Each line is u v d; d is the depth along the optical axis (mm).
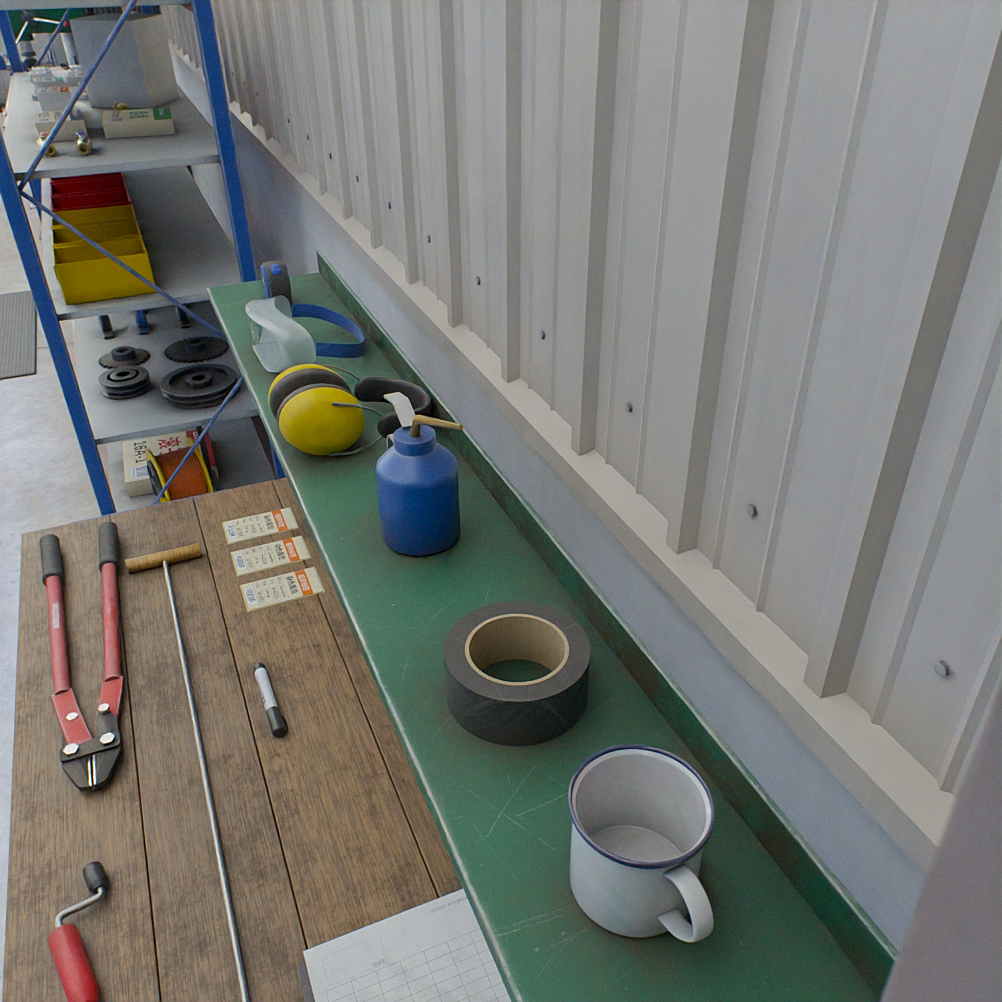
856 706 746
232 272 2576
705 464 875
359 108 1674
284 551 1562
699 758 662
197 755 1187
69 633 1392
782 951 546
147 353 2992
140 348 3026
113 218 2772
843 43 606
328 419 1003
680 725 678
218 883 1031
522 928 559
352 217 1962
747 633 843
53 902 1014
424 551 875
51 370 4203
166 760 1181
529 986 529
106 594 1428
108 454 3306
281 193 2646
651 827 611
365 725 1227
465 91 1225
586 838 520
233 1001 920
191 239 2839
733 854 601
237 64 2927
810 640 786
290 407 1001
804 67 643
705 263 779
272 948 966
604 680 738
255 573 1513
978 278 550
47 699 1275
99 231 2608
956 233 546
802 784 822
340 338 1337
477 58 1165
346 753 1187
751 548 838
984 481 579
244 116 2977
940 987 100
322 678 1304
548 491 1233
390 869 1043
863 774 718
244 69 2751
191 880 1034
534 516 869
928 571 640
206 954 961
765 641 827
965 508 598
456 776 657
